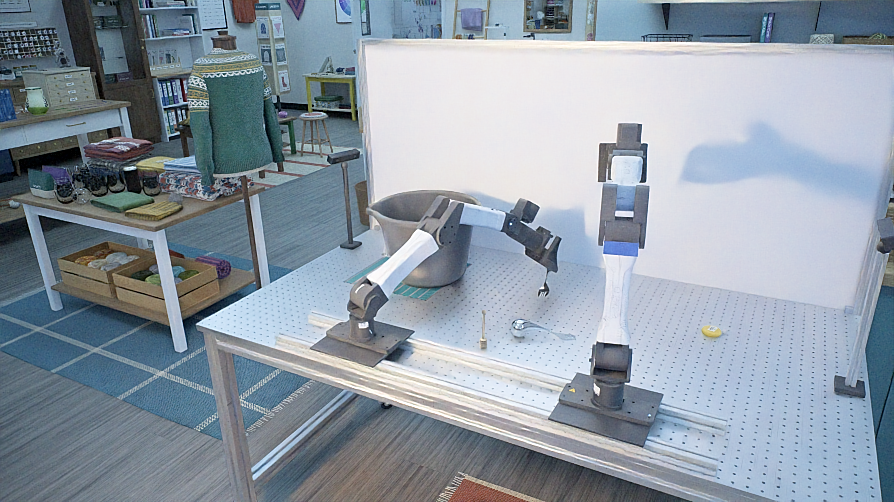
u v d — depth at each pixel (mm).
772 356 1612
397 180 2433
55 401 2920
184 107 8844
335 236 4833
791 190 1790
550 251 1936
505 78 2087
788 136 1749
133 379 3066
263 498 2323
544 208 2176
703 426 1344
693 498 1256
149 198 3310
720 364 1584
